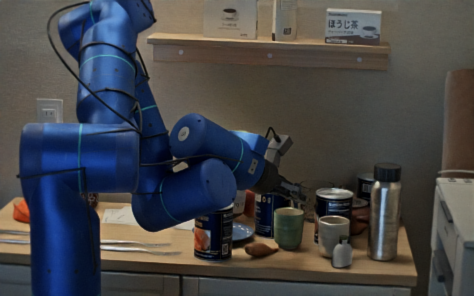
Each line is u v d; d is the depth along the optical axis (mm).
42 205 1683
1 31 2537
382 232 2180
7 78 2562
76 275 1713
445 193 1784
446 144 2387
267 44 2378
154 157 1990
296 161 2552
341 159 2542
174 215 1980
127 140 1684
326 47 2369
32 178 1672
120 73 1809
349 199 2266
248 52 2485
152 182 1999
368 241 2212
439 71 2475
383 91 2496
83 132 1687
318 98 2513
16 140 2597
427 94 2490
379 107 2506
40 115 2571
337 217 2234
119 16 1920
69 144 1671
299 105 2520
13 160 2609
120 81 1796
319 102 2515
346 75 2495
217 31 2425
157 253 2194
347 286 2120
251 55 2486
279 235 2248
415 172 2535
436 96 2489
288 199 2321
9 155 2607
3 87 2568
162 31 2506
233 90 2525
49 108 2564
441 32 2454
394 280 2116
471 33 2448
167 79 2531
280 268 2132
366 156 2535
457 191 1800
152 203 1993
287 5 2384
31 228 1720
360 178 2439
